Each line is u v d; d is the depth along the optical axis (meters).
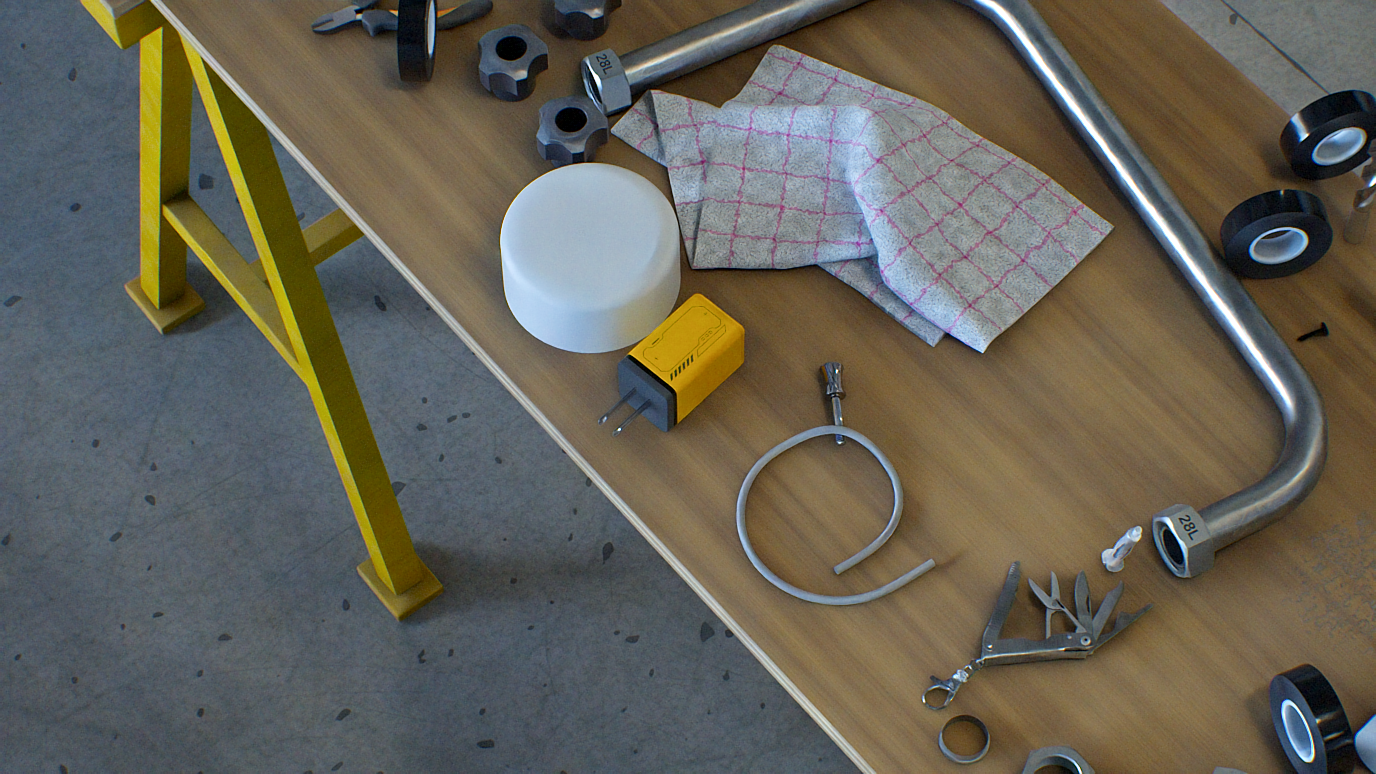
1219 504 1.950
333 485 2.828
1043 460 2.005
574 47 2.181
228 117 2.359
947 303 2.041
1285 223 2.028
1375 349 2.050
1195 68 2.172
